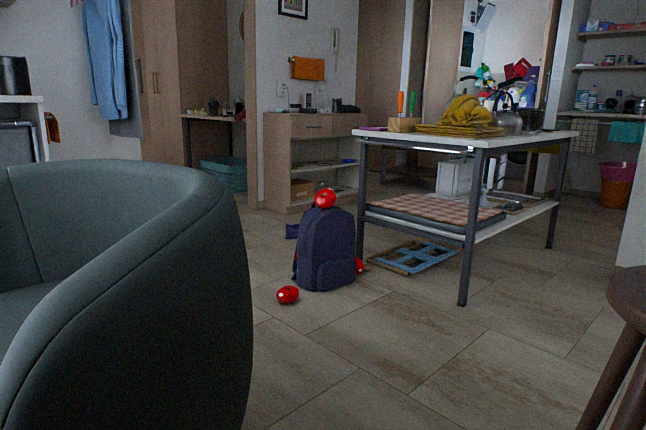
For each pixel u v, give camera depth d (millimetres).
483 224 2019
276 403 1287
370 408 1275
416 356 1543
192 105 4346
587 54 4093
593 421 787
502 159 4527
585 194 4317
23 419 438
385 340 1644
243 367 828
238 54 4374
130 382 548
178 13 4047
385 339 1651
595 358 1548
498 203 2562
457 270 2351
